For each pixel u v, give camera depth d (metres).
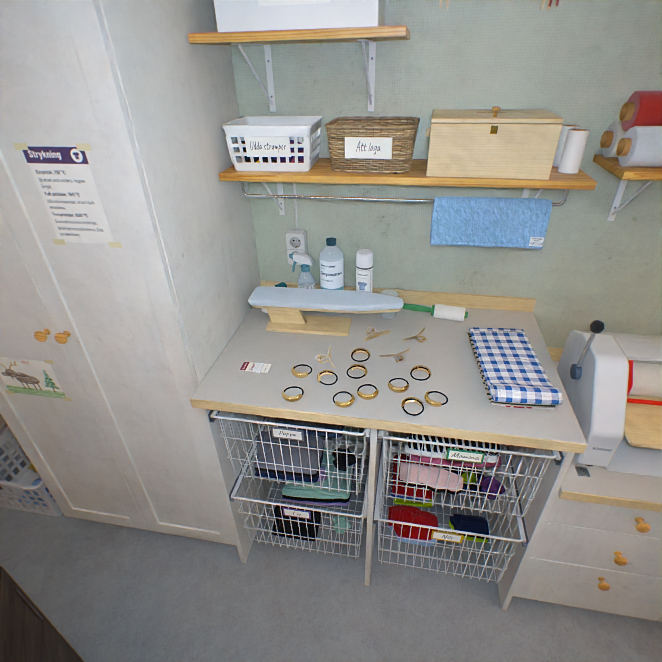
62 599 1.562
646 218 1.264
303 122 1.262
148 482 1.496
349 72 1.196
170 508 1.566
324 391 1.151
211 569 1.642
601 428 1.082
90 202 0.922
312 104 1.258
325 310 1.332
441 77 1.163
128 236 0.953
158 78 0.894
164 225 0.959
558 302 1.458
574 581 1.349
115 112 0.799
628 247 1.318
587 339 1.160
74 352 1.184
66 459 1.511
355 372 1.217
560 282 1.418
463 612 1.497
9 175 0.917
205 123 1.106
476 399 1.112
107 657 1.407
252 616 1.501
